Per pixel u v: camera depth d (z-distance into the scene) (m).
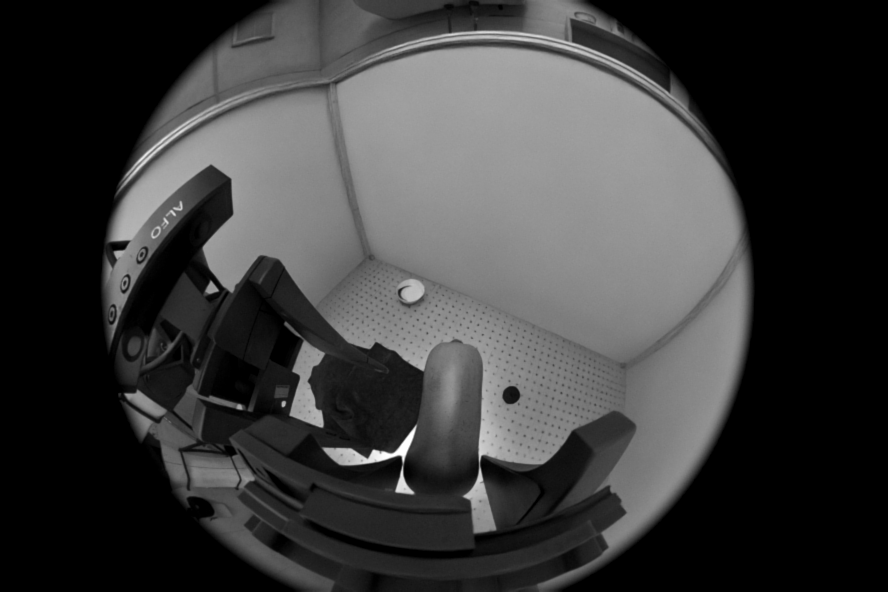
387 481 0.067
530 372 0.443
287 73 0.354
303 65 0.386
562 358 0.456
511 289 0.503
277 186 0.329
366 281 0.689
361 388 0.389
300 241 0.469
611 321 0.350
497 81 0.171
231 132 0.141
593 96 0.099
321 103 0.287
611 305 0.328
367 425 0.357
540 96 0.157
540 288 0.442
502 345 0.506
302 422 0.100
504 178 0.312
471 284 0.580
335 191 0.504
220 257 0.252
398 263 0.712
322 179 0.442
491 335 0.530
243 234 0.296
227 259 0.273
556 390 0.396
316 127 0.327
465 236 0.468
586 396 0.361
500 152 0.278
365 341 0.528
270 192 0.319
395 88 0.249
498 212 0.373
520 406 0.385
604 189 0.203
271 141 0.246
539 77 0.129
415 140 0.339
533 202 0.313
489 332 0.537
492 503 0.055
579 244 0.305
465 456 0.088
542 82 0.134
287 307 0.091
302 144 0.325
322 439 0.079
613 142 0.134
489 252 0.462
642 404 0.218
